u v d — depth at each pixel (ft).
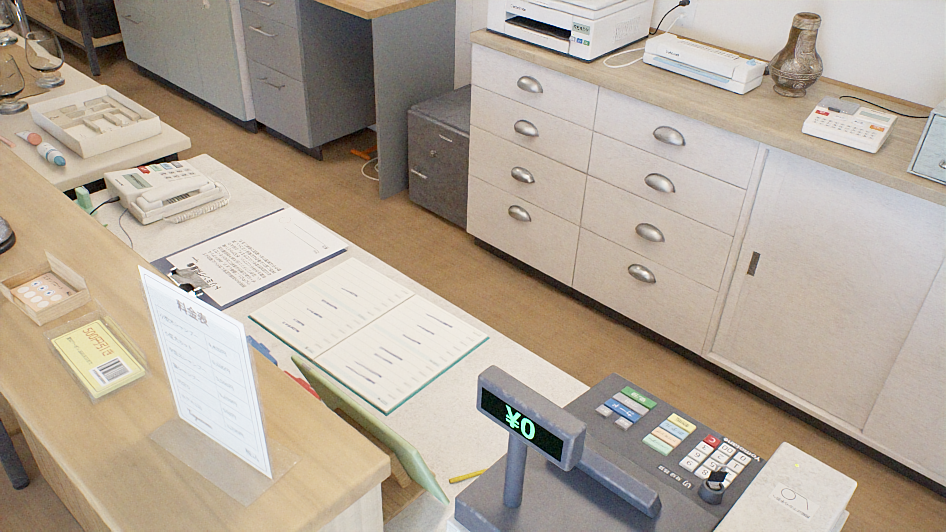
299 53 10.367
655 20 8.173
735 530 2.793
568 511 2.917
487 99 8.308
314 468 2.668
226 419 2.591
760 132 6.268
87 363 3.005
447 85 10.581
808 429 7.347
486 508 2.916
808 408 7.130
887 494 6.741
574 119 7.602
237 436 2.605
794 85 6.723
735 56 6.987
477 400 2.746
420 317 4.568
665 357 8.126
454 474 3.650
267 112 11.586
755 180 6.532
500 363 4.298
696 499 3.004
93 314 3.304
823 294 6.619
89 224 3.880
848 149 6.031
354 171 11.230
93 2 13.735
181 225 5.339
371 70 11.444
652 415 3.435
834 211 6.242
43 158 5.792
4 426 6.343
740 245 6.969
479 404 2.747
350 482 2.624
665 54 7.213
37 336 3.175
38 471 6.623
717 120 6.487
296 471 2.654
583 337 8.347
